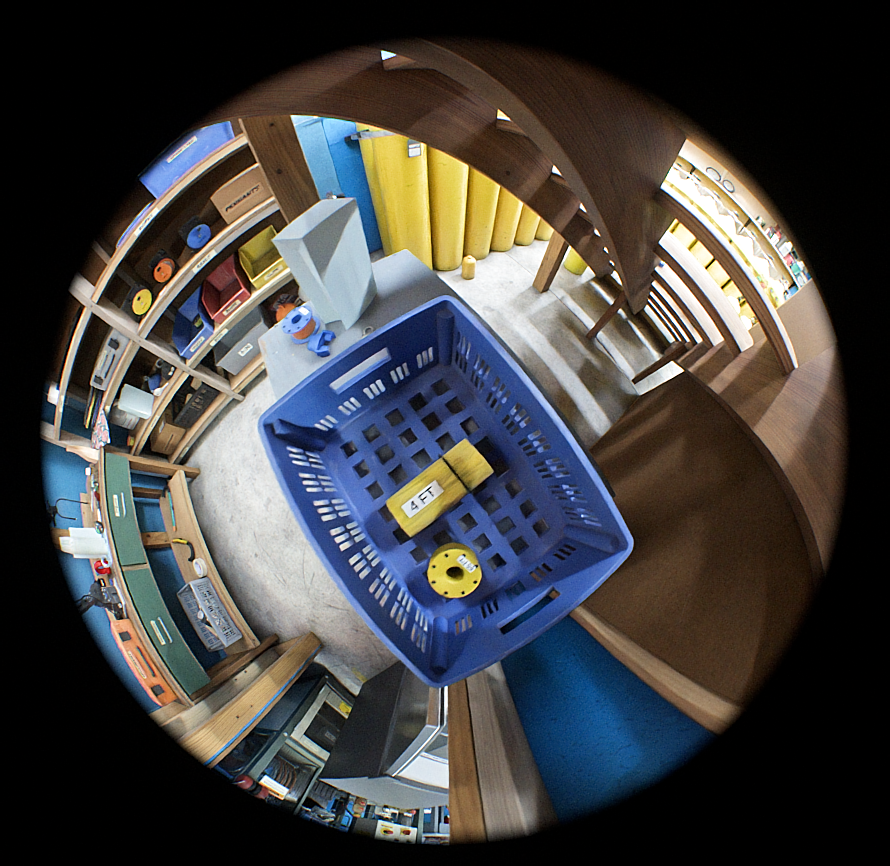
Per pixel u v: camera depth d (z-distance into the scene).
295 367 0.445
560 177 0.394
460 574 0.336
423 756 0.343
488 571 0.359
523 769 0.069
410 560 0.363
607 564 0.221
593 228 0.768
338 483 0.384
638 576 0.247
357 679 0.886
